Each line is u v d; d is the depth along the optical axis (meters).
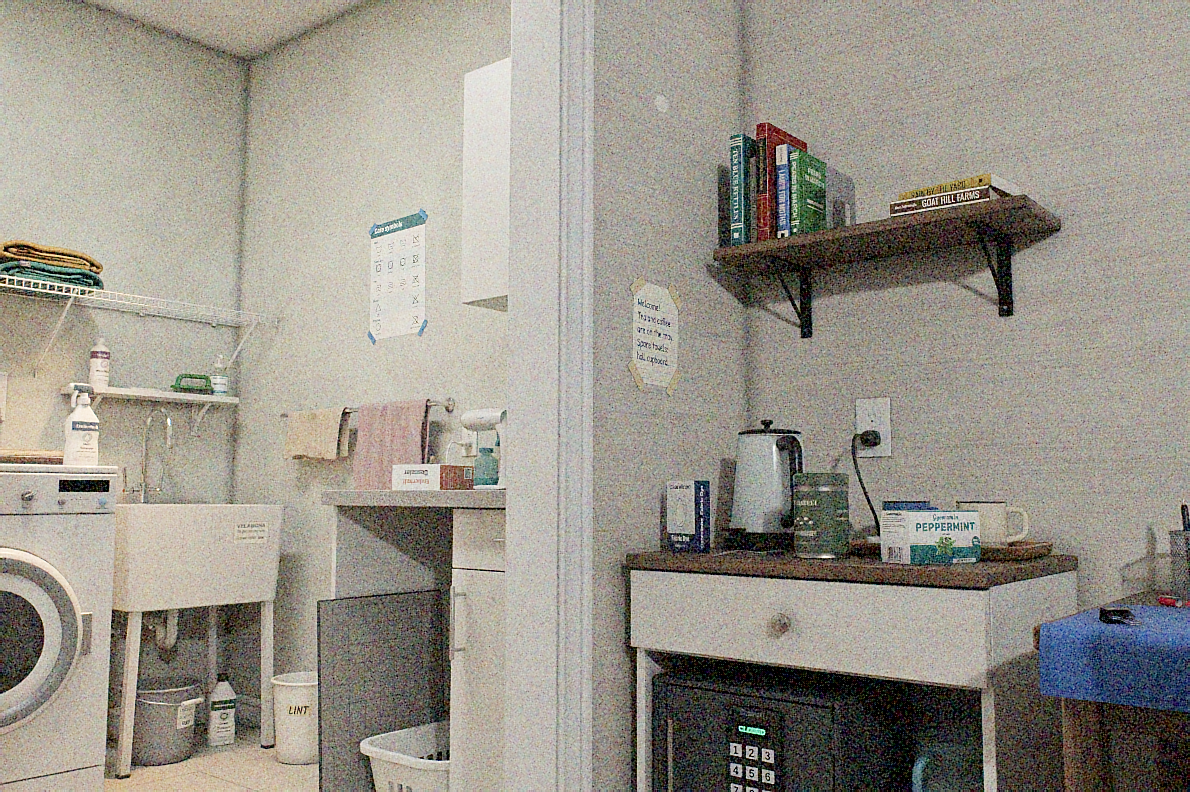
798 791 1.554
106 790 3.082
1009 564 1.477
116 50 3.909
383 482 3.424
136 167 3.943
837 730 1.513
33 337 3.615
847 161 2.053
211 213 4.176
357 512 2.803
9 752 2.750
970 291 1.872
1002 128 1.857
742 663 1.862
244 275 4.240
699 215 2.063
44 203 3.671
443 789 2.462
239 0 3.809
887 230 1.780
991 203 1.664
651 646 1.715
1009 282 1.822
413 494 2.494
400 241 3.588
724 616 1.628
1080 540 1.718
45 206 3.673
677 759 1.700
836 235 1.840
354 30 3.870
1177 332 1.648
